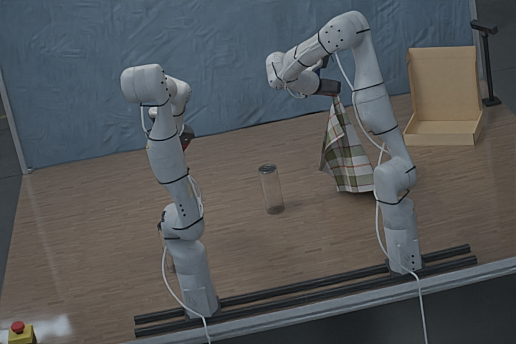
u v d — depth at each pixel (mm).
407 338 4110
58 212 3768
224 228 3492
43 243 3565
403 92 4291
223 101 4177
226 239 3422
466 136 3769
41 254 3495
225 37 4104
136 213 3679
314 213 3497
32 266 3426
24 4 3946
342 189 3587
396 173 2937
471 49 3865
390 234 3004
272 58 3159
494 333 4046
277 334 4269
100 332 3013
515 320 4101
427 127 3967
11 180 6027
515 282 4347
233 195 3701
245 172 3854
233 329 2991
